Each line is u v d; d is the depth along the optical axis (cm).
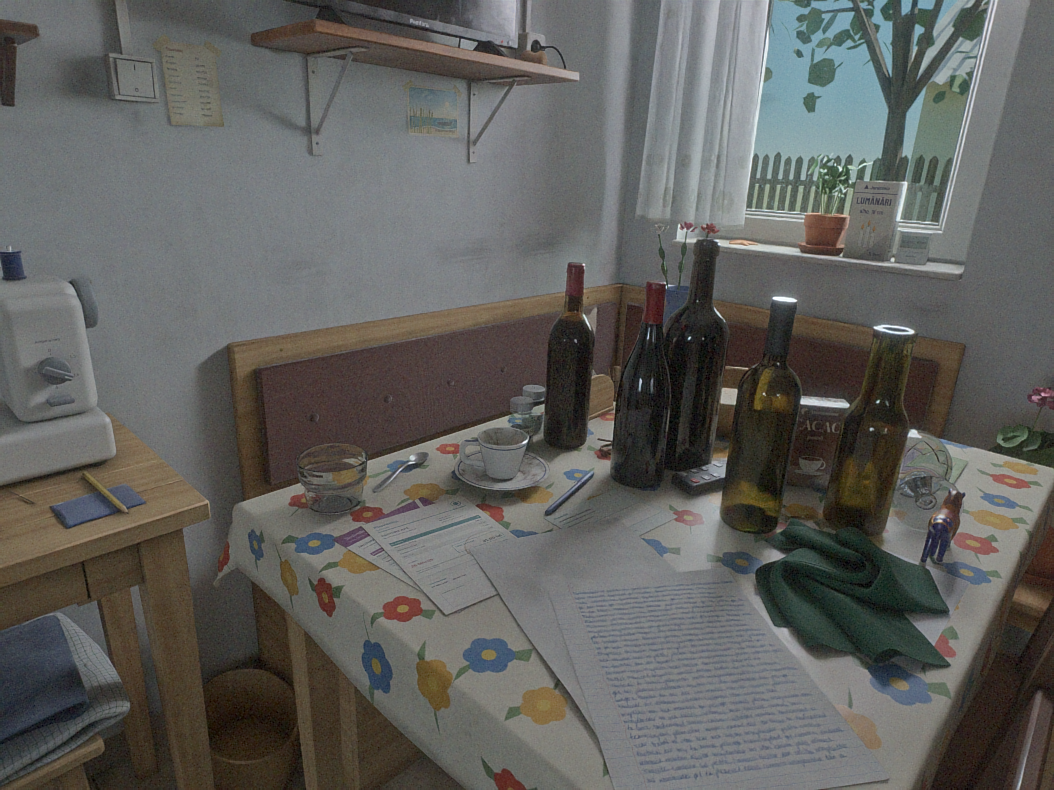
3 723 81.3
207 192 120.5
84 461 94.1
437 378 164.5
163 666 92.4
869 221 165.6
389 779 132.9
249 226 127.4
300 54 126.3
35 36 88.6
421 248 158.0
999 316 148.4
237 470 138.2
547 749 52.2
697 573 75.6
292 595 79.1
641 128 201.9
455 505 88.7
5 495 87.2
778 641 65.3
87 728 87.5
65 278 108.1
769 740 53.8
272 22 121.2
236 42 117.7
